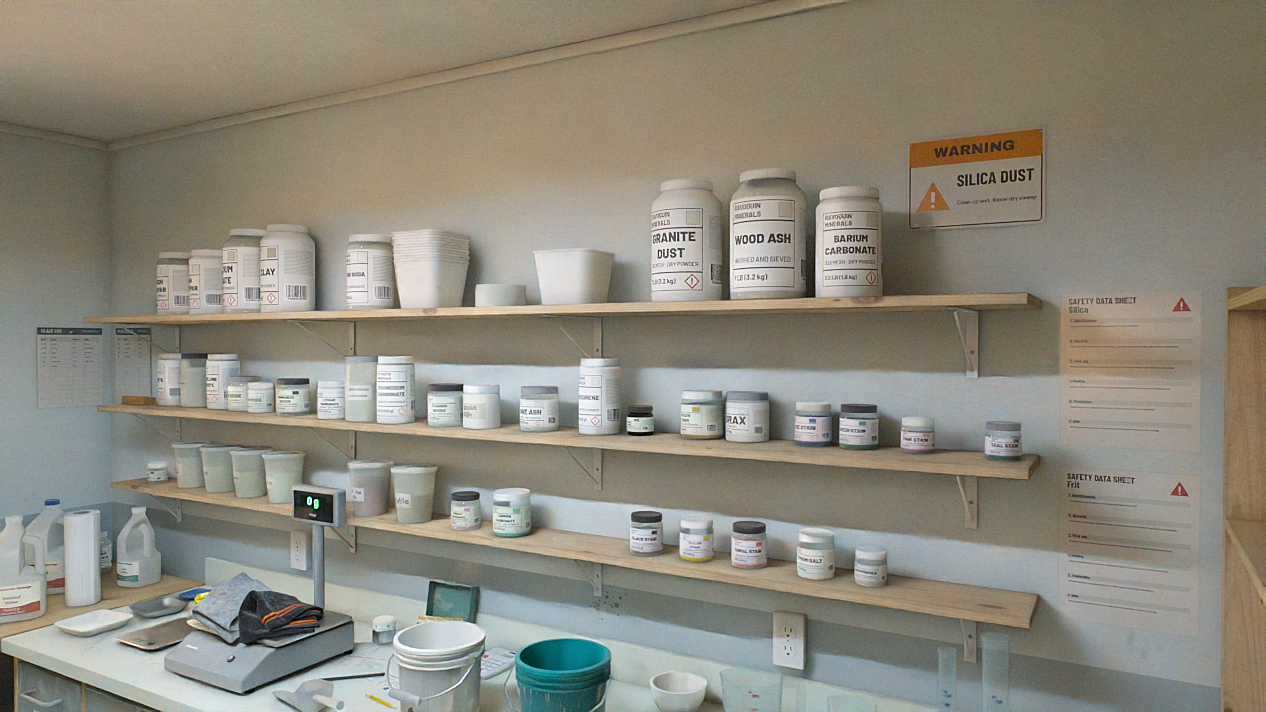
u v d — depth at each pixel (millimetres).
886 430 1740
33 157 2930
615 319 2060
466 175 2288
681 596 1980
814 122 1806
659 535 1887
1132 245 1518
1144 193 1508
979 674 1656
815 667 1821
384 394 2186
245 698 1946
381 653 2227
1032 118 1596
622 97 2042
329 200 2557
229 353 2807
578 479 2120
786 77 1836
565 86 2124
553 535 2081
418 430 2104
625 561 1857
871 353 1753
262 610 2074
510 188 2214
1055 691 1590
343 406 2332
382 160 2444
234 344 2793
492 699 1941
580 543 1998
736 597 1911
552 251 1905
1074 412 1567
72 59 2216
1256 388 1391
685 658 1954
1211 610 1467
